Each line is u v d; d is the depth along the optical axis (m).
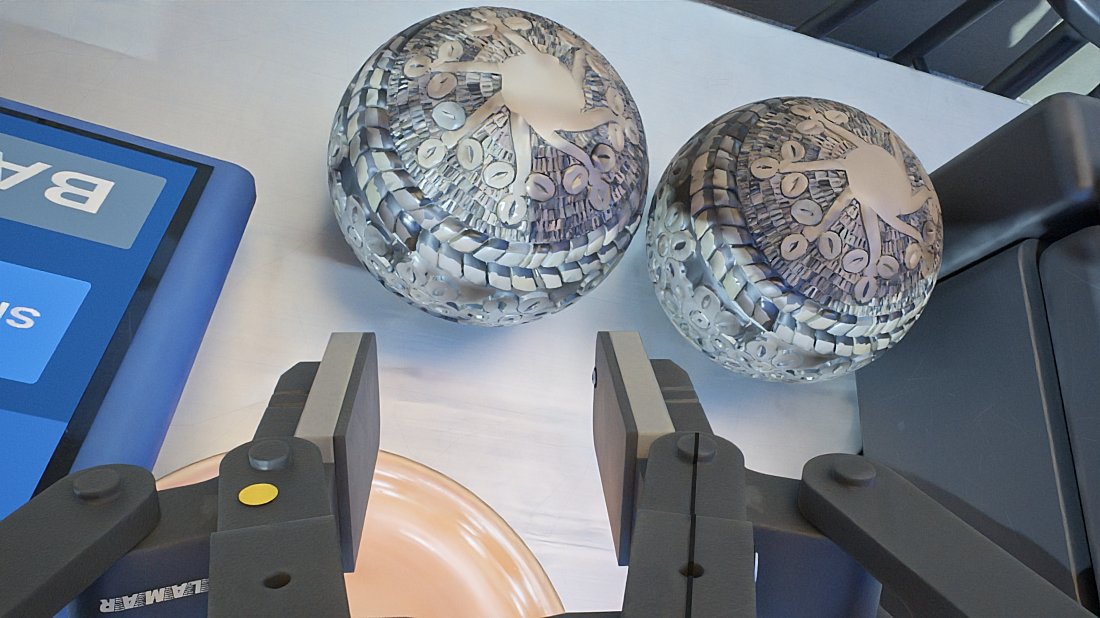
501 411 0.327
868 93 0.438
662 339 0.358
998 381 0.303
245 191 0.282
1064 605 0.096
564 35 0.277
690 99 0.401
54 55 0.315
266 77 0.338
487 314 0.282
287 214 0.324
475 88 0.255
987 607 0.096
